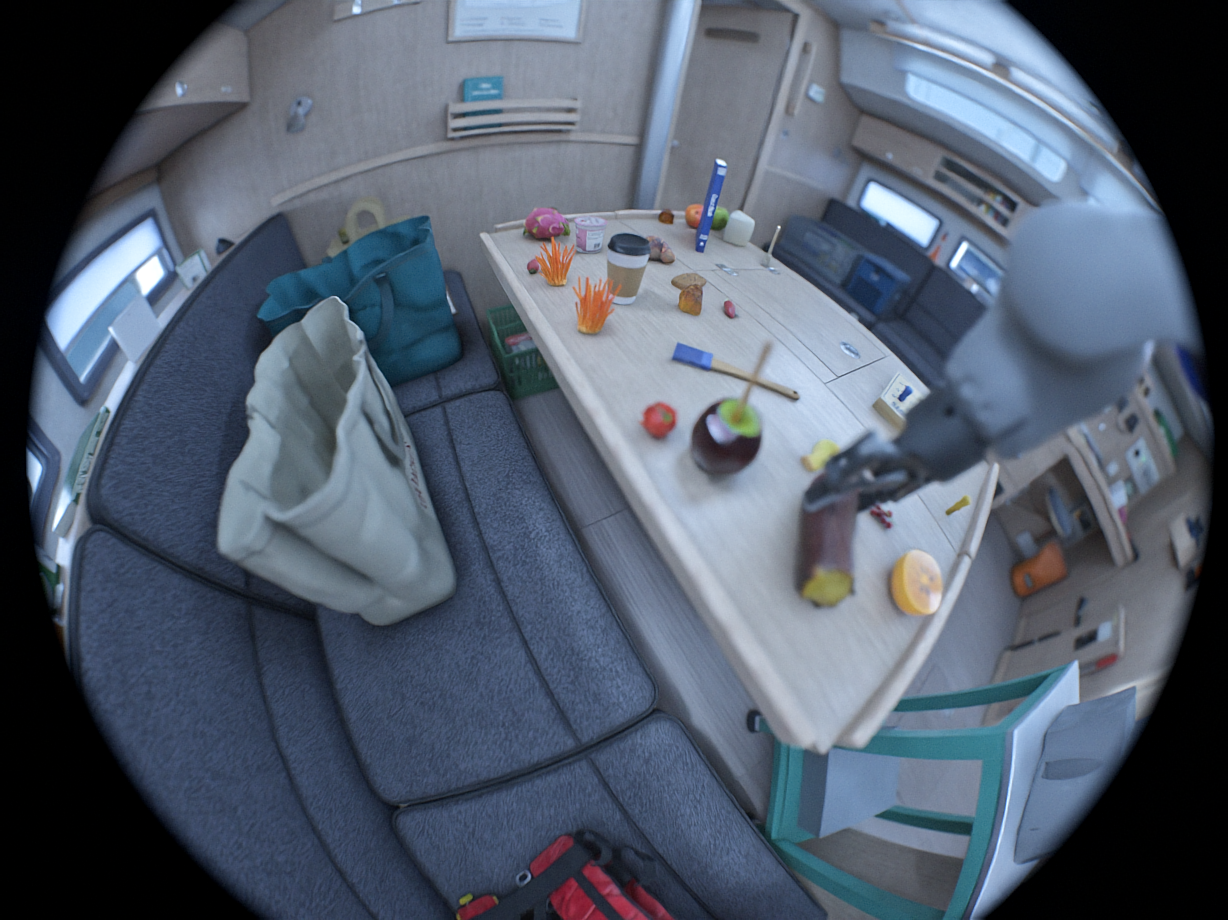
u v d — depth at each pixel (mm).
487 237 611
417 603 406
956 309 1190
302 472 385
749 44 740
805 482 356
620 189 1138
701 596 263
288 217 557
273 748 155
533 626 461
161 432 160
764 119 1032
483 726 356
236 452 330
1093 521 570
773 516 325
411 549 350
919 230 1310
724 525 314
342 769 238
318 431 481
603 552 1005
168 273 274
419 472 533
